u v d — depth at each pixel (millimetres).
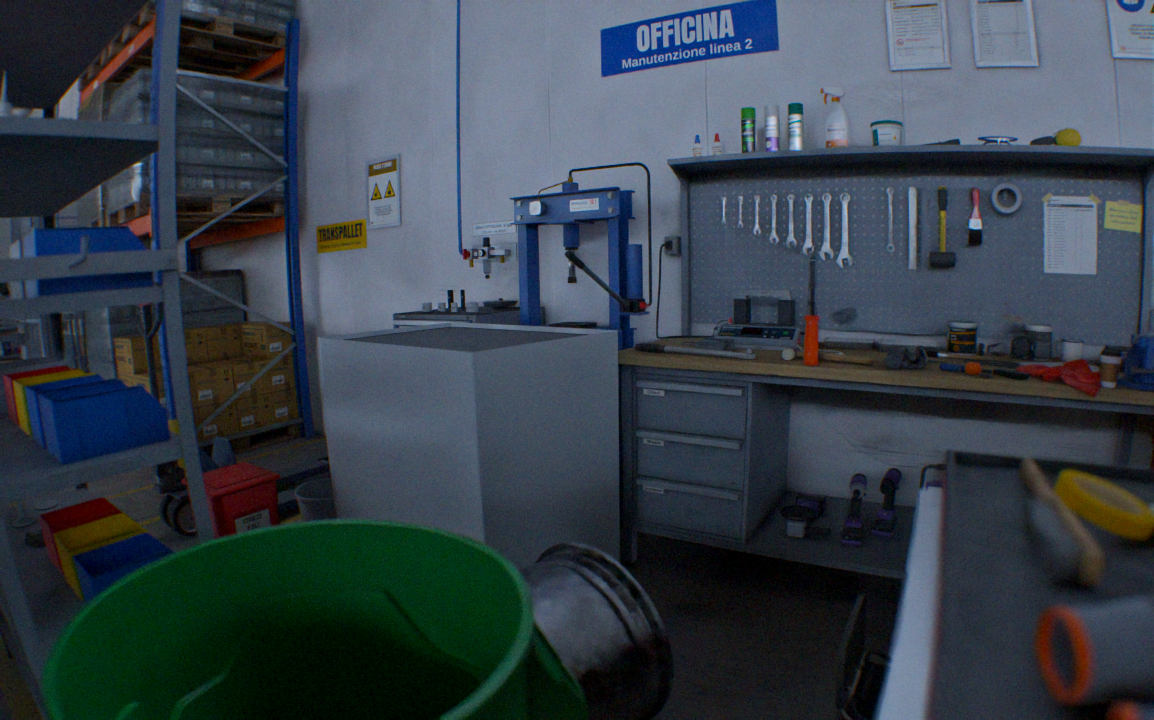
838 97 2168
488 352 1663
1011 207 1988
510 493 1780
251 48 4100
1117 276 1860
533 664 749
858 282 2406
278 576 953
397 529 982
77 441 950
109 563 1116
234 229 4591
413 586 993
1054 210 1948
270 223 4279
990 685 305
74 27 1065
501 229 3339
